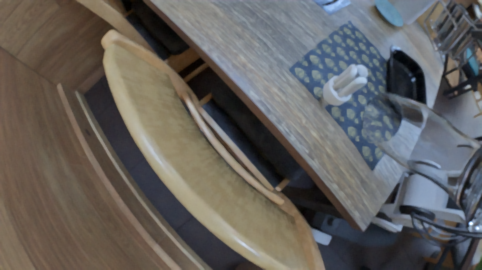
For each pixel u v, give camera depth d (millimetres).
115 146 993
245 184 341
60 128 642
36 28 462
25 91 475
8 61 390
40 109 545
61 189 448
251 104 351
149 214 860
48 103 631
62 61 722
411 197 446
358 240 831
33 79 567
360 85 239
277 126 332
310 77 355
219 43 354
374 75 373
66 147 615
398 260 975
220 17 368
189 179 197
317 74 357
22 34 413
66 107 774
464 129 1284
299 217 331
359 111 351
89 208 528
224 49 353
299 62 359
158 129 218
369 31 403
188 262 795
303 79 353
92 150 764
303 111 341
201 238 942
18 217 226
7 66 378
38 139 455
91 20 695
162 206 957
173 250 777
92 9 305
